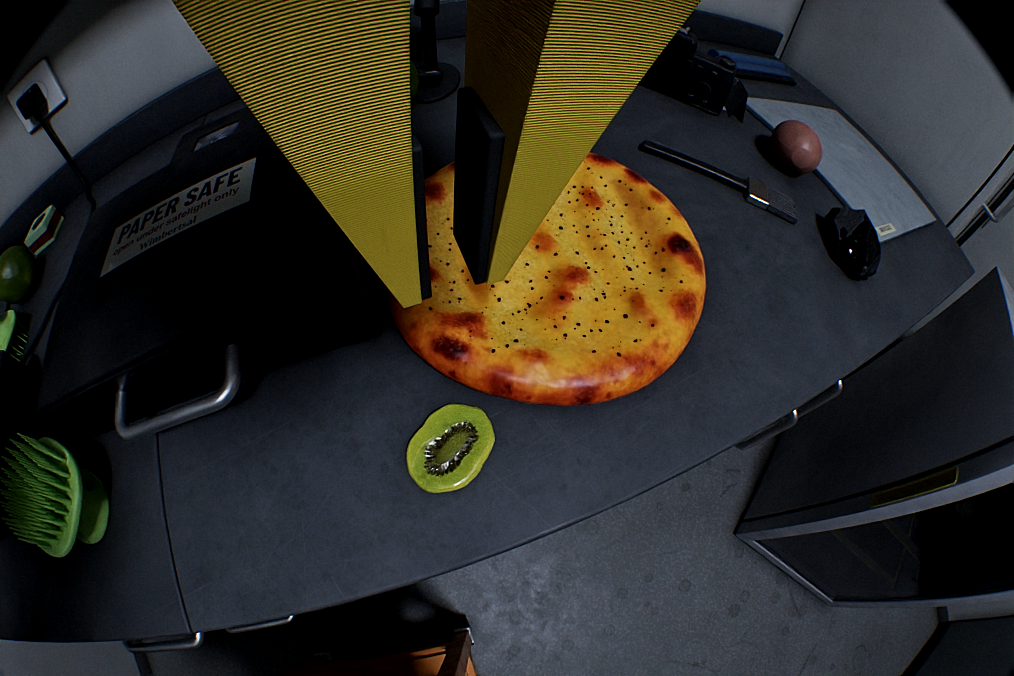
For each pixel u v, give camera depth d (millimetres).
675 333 221
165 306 168
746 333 248
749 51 512
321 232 185
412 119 328
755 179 306
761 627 876
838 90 470
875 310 268
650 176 305
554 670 848
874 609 859
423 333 217
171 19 222
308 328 199
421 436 208
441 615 897
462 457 206
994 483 255
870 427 640
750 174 322
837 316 261
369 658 681
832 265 283
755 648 852
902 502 433
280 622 423
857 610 866
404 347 235
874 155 389
